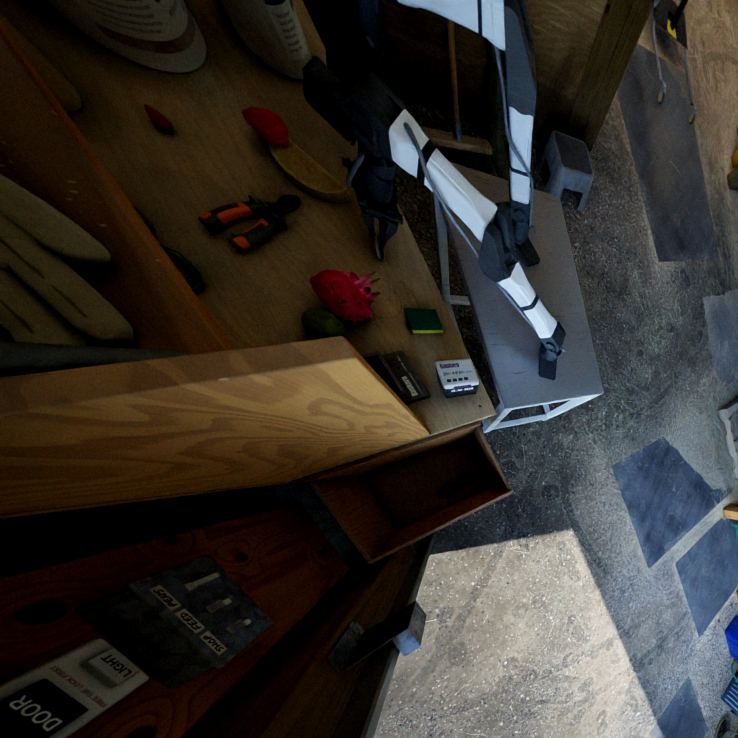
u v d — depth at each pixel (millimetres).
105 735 267
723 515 3097
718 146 2793
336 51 444
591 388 1030
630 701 2324
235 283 502
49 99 193
